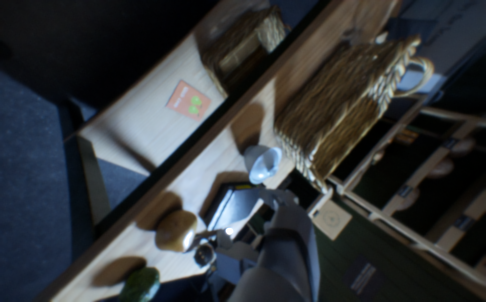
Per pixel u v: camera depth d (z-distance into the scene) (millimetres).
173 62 657
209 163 356
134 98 637
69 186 463
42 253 1071
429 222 1606
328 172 529
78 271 300
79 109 785
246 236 2485
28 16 653
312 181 466
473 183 1615
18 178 838
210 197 420
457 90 2037
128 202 376
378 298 1526
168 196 331
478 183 1547
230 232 588
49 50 702
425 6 1881
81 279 308
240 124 355
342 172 2018
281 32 725
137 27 802
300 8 1320
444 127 1910
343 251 1717
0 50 644
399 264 1566
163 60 635
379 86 501
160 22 841
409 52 400
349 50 430
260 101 359
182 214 341
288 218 173
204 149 328
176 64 666
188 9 884
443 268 1463
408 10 1937
